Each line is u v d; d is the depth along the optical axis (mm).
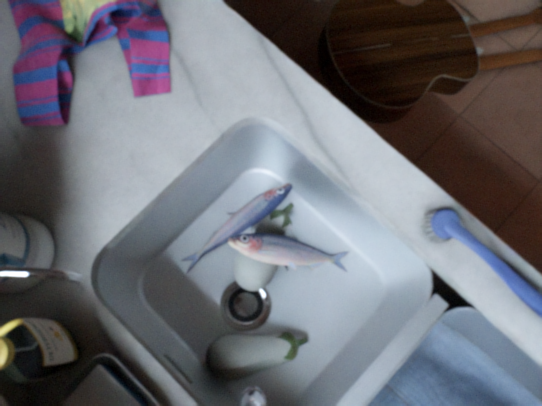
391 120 1549
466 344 823
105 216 685
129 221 684
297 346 811
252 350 783
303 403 797
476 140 1679
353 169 705
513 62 1703
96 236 678
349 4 1532
